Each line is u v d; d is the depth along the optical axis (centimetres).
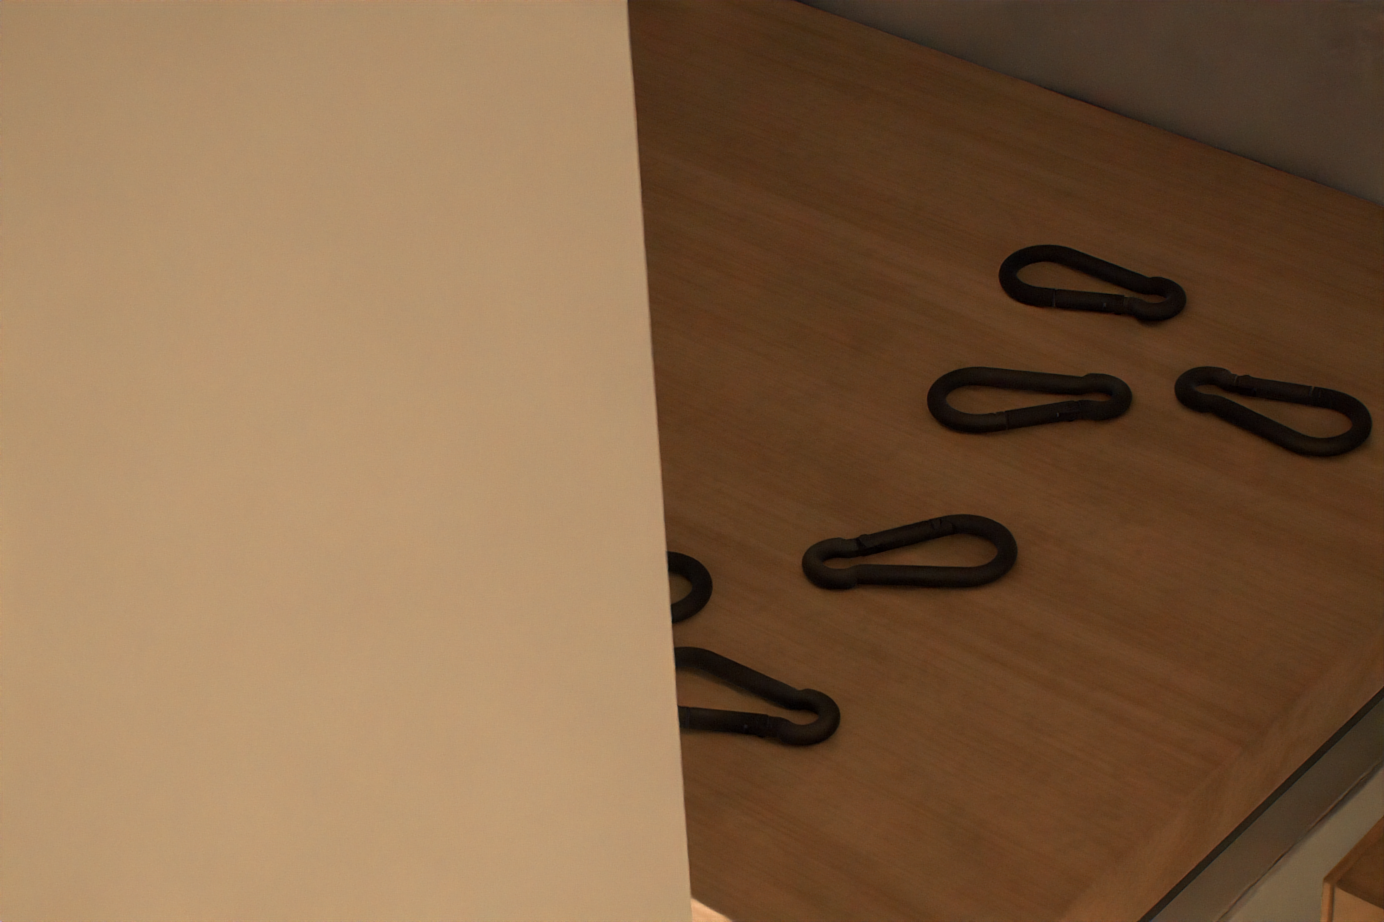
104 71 44.0
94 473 46.6
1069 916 82.8
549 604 56.5
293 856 53.4
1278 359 101.1
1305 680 89.3
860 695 89.7
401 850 55.7
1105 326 103.0
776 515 96.2
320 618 51.7
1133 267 105.5
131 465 47.1
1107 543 94.4
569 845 59.7
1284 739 89.0
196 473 48.3
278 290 48.2
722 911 83.4
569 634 57.3
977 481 97.0
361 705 53.4
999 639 91.2
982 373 100.4
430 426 52.2
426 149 49.7
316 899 54.3
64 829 48.8
